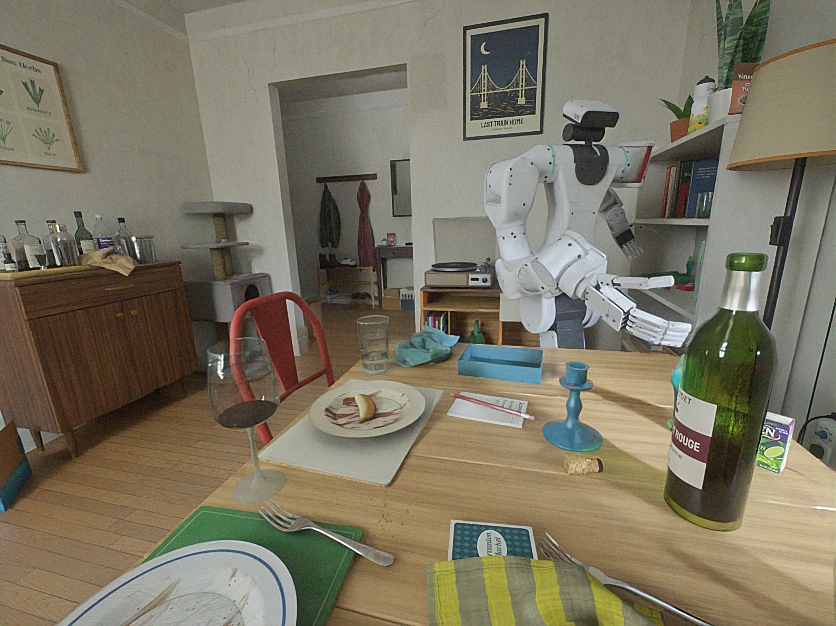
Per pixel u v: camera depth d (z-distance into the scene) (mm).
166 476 1671
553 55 2191
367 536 410
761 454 495
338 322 4206
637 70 2108
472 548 376
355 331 3833
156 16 2490
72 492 1587
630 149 1084
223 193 2974
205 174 2922
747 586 342
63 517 1449
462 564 356
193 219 2827
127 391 1997
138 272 2034
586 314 1205
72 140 2027
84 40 2085
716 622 313
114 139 2257
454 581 344
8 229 1799
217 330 2936
